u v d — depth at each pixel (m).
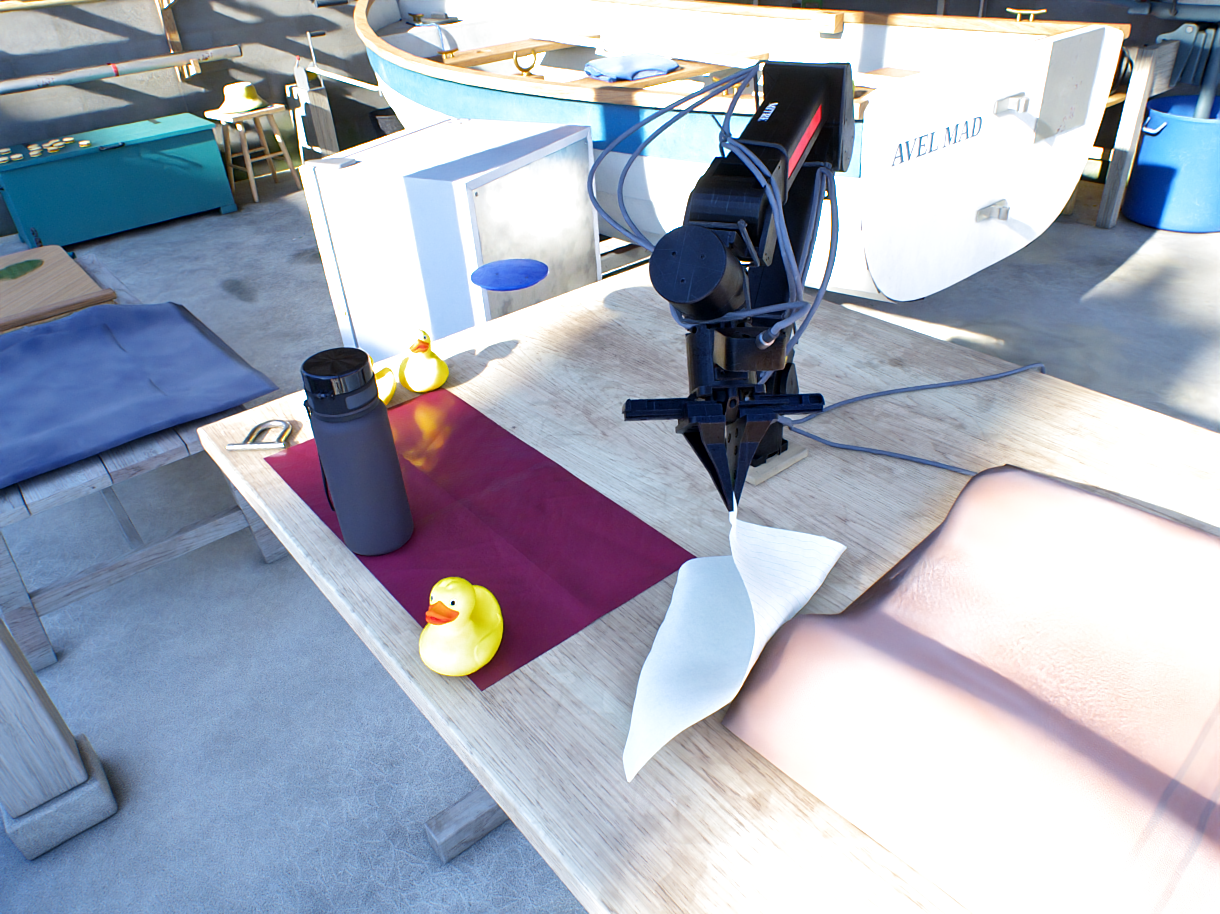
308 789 1.526
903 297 2.000
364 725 1.640
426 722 1.637
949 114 1.829
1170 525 0.735
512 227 1.806
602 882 0.555
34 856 1.433
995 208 2.076
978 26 2.523
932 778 0.555
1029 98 1.921
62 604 1.798
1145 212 3.572
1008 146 2.036
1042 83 2.023
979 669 0.651
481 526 0.878
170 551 1.905
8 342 2.053
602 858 0.569
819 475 0.922
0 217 4.537
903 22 2.731
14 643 1.384
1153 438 0.939
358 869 1.391
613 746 0.645
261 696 1.718
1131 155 3.452
